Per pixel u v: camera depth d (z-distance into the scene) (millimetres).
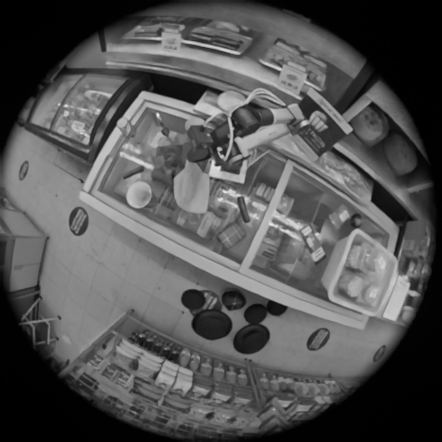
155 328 1595
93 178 831
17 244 1133
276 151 864
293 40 413
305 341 1589
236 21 418
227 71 662
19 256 1183
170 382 901
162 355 1253
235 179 846
